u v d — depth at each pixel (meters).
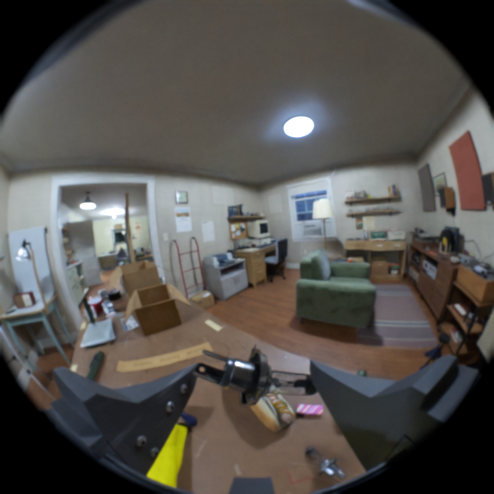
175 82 0.621
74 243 2.292
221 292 2.235
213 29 0.265
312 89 0.786
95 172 1.144
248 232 3.379
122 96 0.534
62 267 0.801
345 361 0.753
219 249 2.826
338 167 2.489
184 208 2.267
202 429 0.106
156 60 0.376
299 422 0.114
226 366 0.063
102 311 0.482
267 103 1.017
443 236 0.730
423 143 0.920
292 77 0.683
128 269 0.806
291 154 2.196
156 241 1.875
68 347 0.543
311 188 2.936
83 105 0.373
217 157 2.104
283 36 0.326
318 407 0.132
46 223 0.645
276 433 0.099
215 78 0.674
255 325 1.546
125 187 2.356
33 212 0.474
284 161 2.497
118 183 1.438
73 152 0.746
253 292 2.484
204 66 0.543
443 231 0.729
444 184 0.716
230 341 0.399
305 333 1.259
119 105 0.601
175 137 1.352
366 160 2.053
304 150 2.035
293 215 3.375
